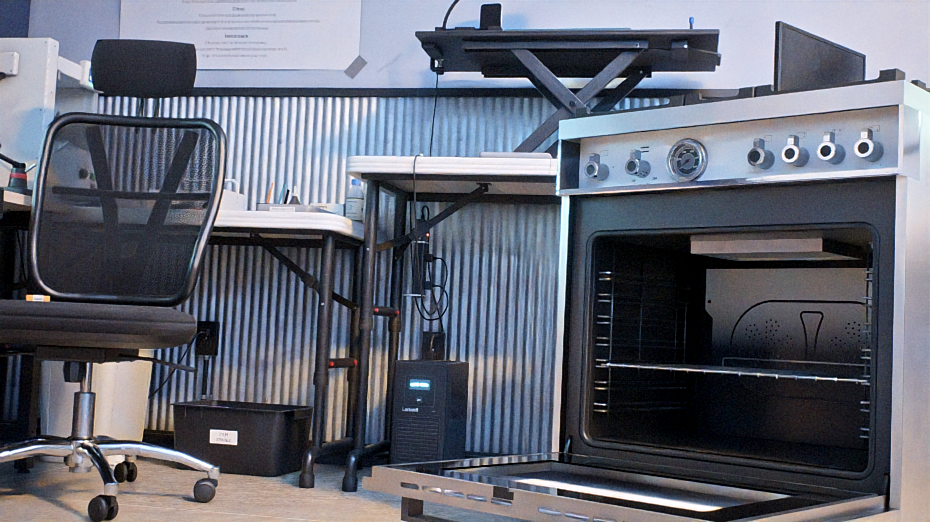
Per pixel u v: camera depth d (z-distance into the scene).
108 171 3.122
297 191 3.829
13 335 2.525
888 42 3.508
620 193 2.357
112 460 3.274
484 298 3.676
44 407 3.438
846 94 2.018
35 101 3.411
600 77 3.230
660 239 2.413
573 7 3.713
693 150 2.296
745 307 2.637
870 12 3.526
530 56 3.257
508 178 3.094
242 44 3.926
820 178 2.038
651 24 3.658
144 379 3.655
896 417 1.931
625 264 2.523
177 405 3.405
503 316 3.661
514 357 3.641
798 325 2.544
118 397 3.477
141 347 2.606
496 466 2.250
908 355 1.949
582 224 2.448
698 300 2.759
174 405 3.419
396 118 3.780
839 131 2.089
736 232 2.197
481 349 3.664
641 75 3.513
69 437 2.743
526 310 3.645
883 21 3.516
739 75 3.590
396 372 3.318
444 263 3.539
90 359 2.651
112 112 3.991
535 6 3.738
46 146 3.062
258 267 3.836
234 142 3.893
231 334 3.839
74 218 3.036
